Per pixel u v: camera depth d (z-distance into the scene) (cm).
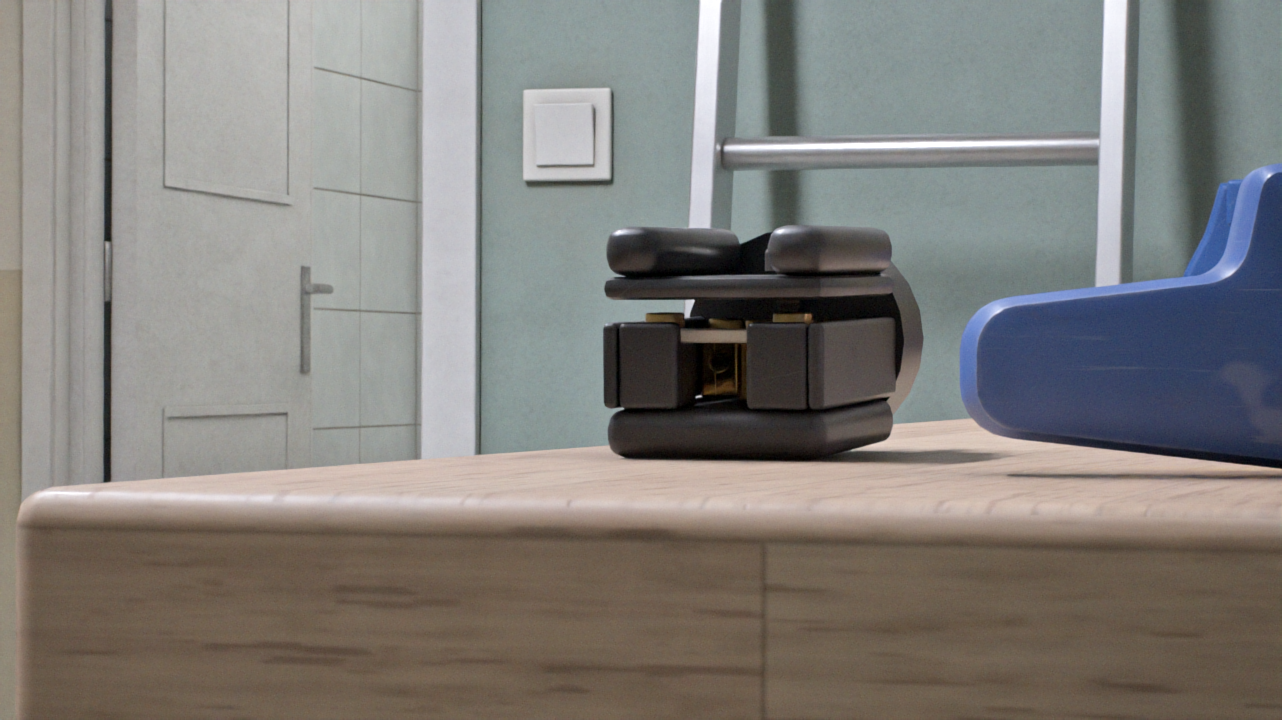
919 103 280.0
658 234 48.4
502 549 34.8
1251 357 41.3
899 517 33.6
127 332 544.8
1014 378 41.3
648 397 48.2
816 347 47.5
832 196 282.2
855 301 52.4
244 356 595.9
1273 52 271.1
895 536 33.5
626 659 34.4
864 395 50.0
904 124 280.3
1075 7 276.0
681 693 34.2
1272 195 41.4
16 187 536.3
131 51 544.7
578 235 289.0
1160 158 273.9
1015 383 41.3
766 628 33.9
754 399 47.8
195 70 570.9
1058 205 276.4
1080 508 33.2
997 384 41.4
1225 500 34.2
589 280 288.7
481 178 291.7
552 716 34.6
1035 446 57.2
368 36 708.4
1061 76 276.4
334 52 689.8
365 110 706.9
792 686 33.8
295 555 35.5
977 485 38.2
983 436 65.3
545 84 289.9
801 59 283.0
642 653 34.3
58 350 534.7
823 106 282.4
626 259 48.3
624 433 48.4
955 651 33.3
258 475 40.8
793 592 33.8
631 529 34.4
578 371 289.0
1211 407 41.3
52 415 534.0
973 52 278.6
